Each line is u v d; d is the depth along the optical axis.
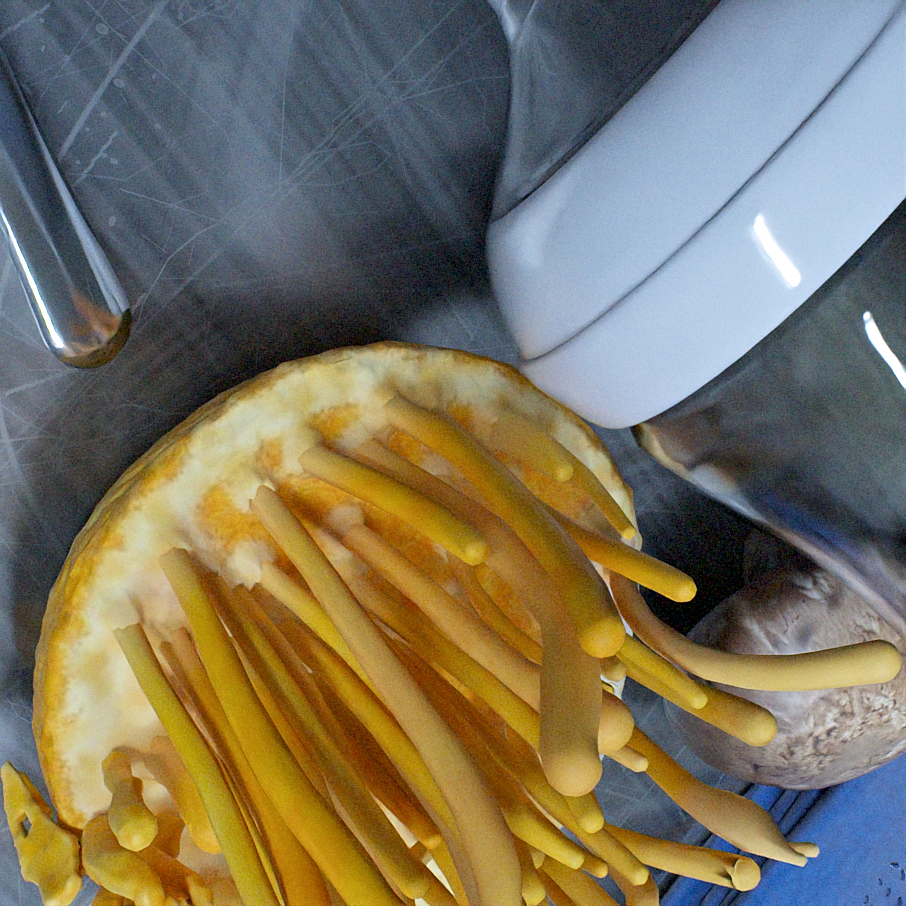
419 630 0.220
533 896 0.197
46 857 0.222
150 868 0.209
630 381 0.218
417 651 0.243
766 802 0.312
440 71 0.250
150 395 0.240
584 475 0.229
